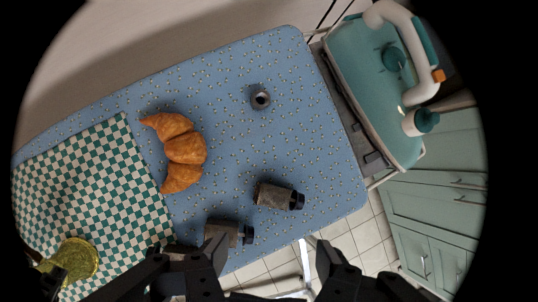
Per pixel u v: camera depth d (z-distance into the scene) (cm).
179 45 57.0
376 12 26.2
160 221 34.2
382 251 139.3
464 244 74.4
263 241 36.4
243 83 34.6
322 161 36.8
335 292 7.4
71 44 36.7
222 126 34.6
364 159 38.9
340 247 135.3
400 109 30.4
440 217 86.0
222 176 35.1
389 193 116.8
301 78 35.6
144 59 55.8
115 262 33.7
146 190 33.7
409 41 24.1
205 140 34.4
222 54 34.0
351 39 29.9
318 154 36.7
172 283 10.1
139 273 8.8
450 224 81.2
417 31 22.6
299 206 33.5
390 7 24.0
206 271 8.5
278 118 35.6
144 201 33.8
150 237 34.2
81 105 61.6
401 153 34.6
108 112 32.4
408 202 104.1
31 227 31.6
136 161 33.3
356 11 76.6
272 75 35.1
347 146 37.2
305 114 36.0
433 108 72.2
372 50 29.3
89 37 38.0
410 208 104.2
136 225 33.8
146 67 60.1
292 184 36.5
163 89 33.2
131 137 33.0
